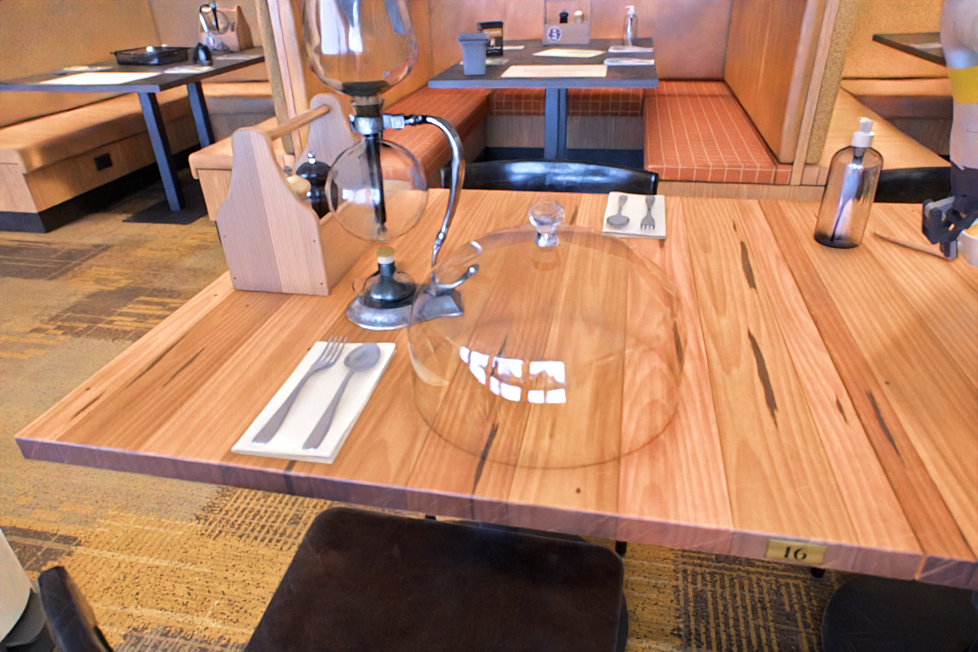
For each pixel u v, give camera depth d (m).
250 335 0.836
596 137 3.895
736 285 0.907
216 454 0.633
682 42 3.934
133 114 3.826
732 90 3.615
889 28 3.678
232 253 0.924
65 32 3.866
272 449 0.630
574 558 0.847
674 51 3.968
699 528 0.533
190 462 0.630
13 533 1.544
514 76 2.566
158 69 3.183
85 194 3.565
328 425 0.654
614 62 2.767
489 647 0.740
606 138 3.885
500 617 0.773
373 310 0.841
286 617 0.786
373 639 0.754
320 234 0.884
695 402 0.676
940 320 0.802
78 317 2.509
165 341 0.830
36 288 2.758
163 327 0.863
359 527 0.907
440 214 1.205
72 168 3.455
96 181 3.618
